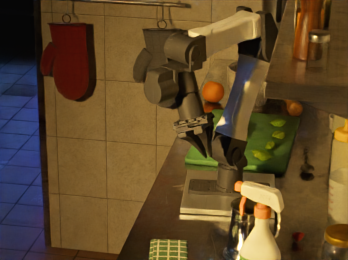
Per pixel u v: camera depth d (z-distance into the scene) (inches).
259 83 81.03
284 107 107.57
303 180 87.71
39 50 131.54
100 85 131.89
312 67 64.01
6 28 271.80
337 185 86.72
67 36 126.36
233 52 126.19
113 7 127.00
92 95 132.74
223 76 118.67
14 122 196.85
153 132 133.14
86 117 134.27
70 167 137.98
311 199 83.69
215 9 124.35
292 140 96.05
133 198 137.96
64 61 127.89
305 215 80.55
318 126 101.72
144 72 126.56
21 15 287.27
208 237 76.35
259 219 66.10
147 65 125.98
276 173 89.19
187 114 74.50
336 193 85.01
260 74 80.58
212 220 79.35
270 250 66.51
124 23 127.61
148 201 82.77
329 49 68.47
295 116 104.34
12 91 216.54
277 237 76.54
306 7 64.36
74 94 129.61
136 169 136.00
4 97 212.31
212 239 76.03
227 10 124.09
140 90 131.00
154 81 72.42
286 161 90.70
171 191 84.88
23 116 200.40
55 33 126.65
